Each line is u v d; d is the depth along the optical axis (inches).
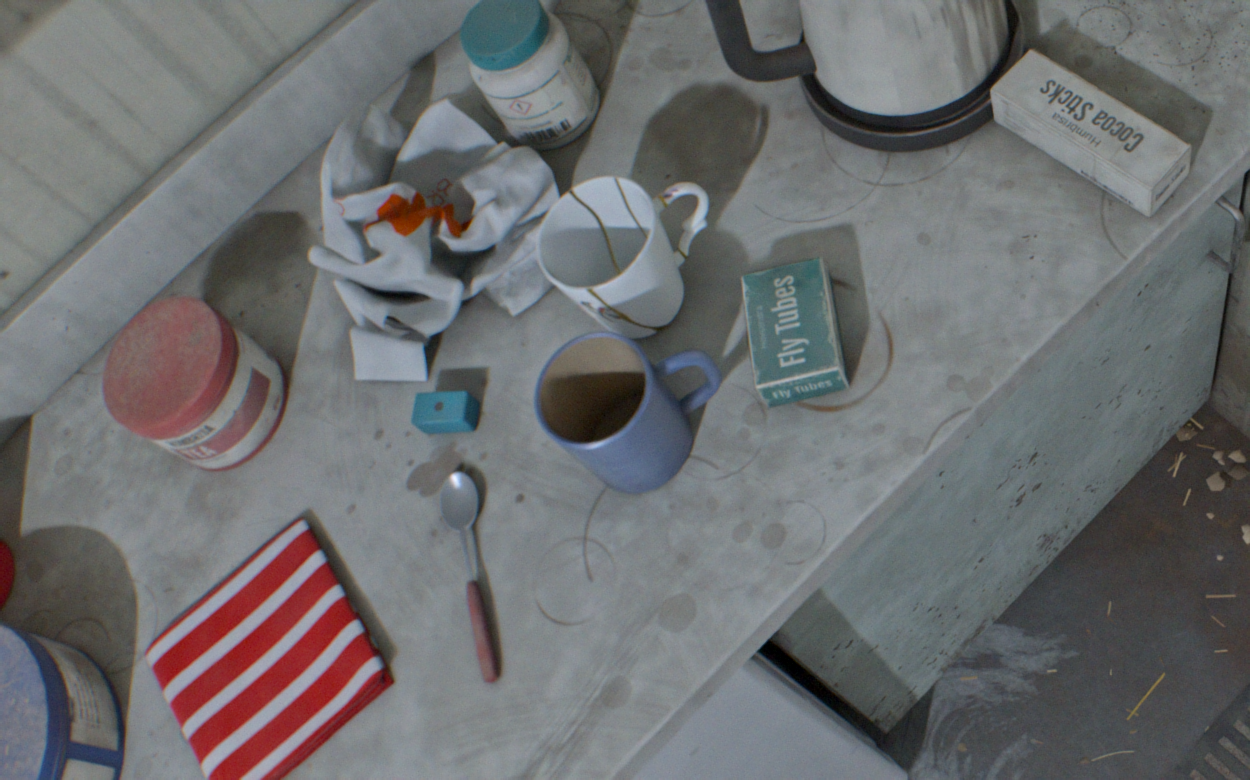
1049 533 61.30
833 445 33.33
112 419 32.50
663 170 36.06
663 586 31.78
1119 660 67.58
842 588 43.90
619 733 30.42
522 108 33.96
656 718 30.61
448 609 31.22
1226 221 50.63
